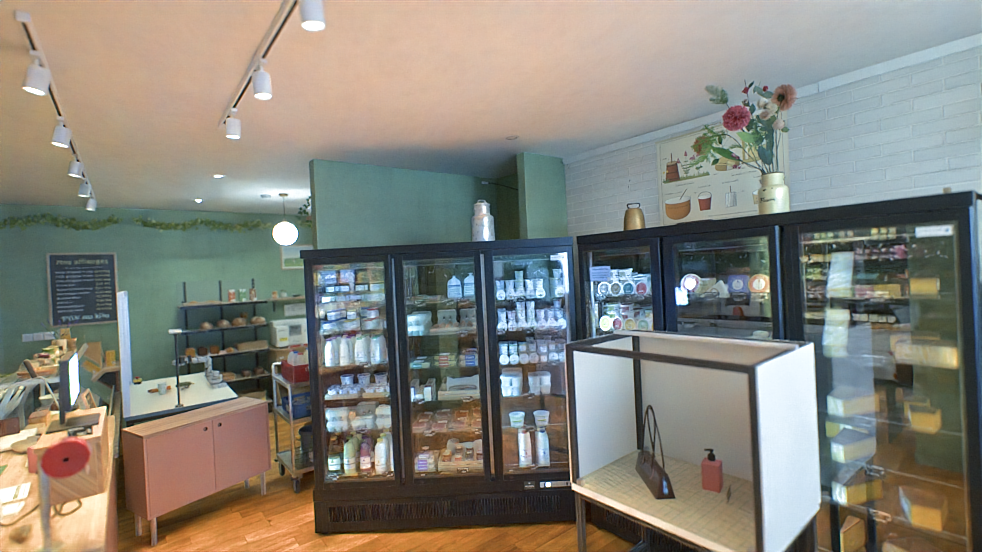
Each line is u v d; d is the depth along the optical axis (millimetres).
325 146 3493
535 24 1894
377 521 3210
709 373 2331
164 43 1899
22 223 5145
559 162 4217
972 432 1700
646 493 2131
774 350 2098
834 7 1877
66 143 2574
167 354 5983
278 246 6857
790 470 1766
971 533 1713
